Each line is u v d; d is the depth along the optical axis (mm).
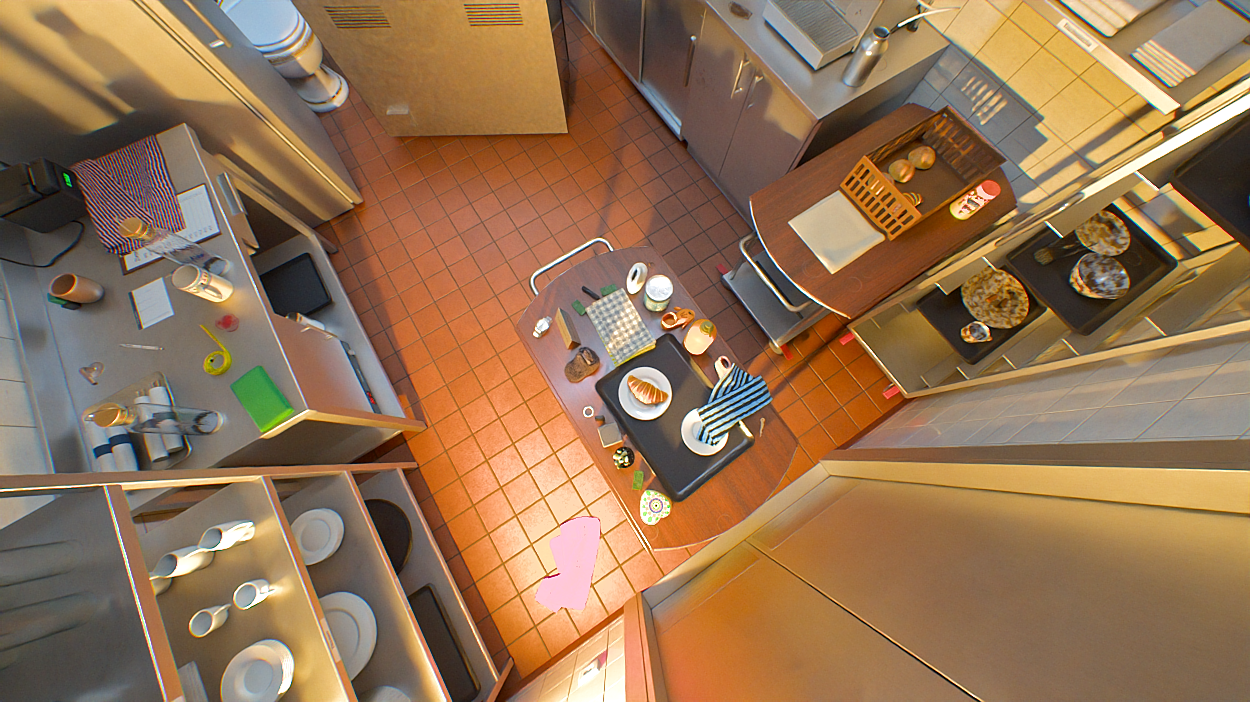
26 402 1123
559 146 2485
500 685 1564
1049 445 981
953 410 1562
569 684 1424
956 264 1368
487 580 1844
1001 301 1658
